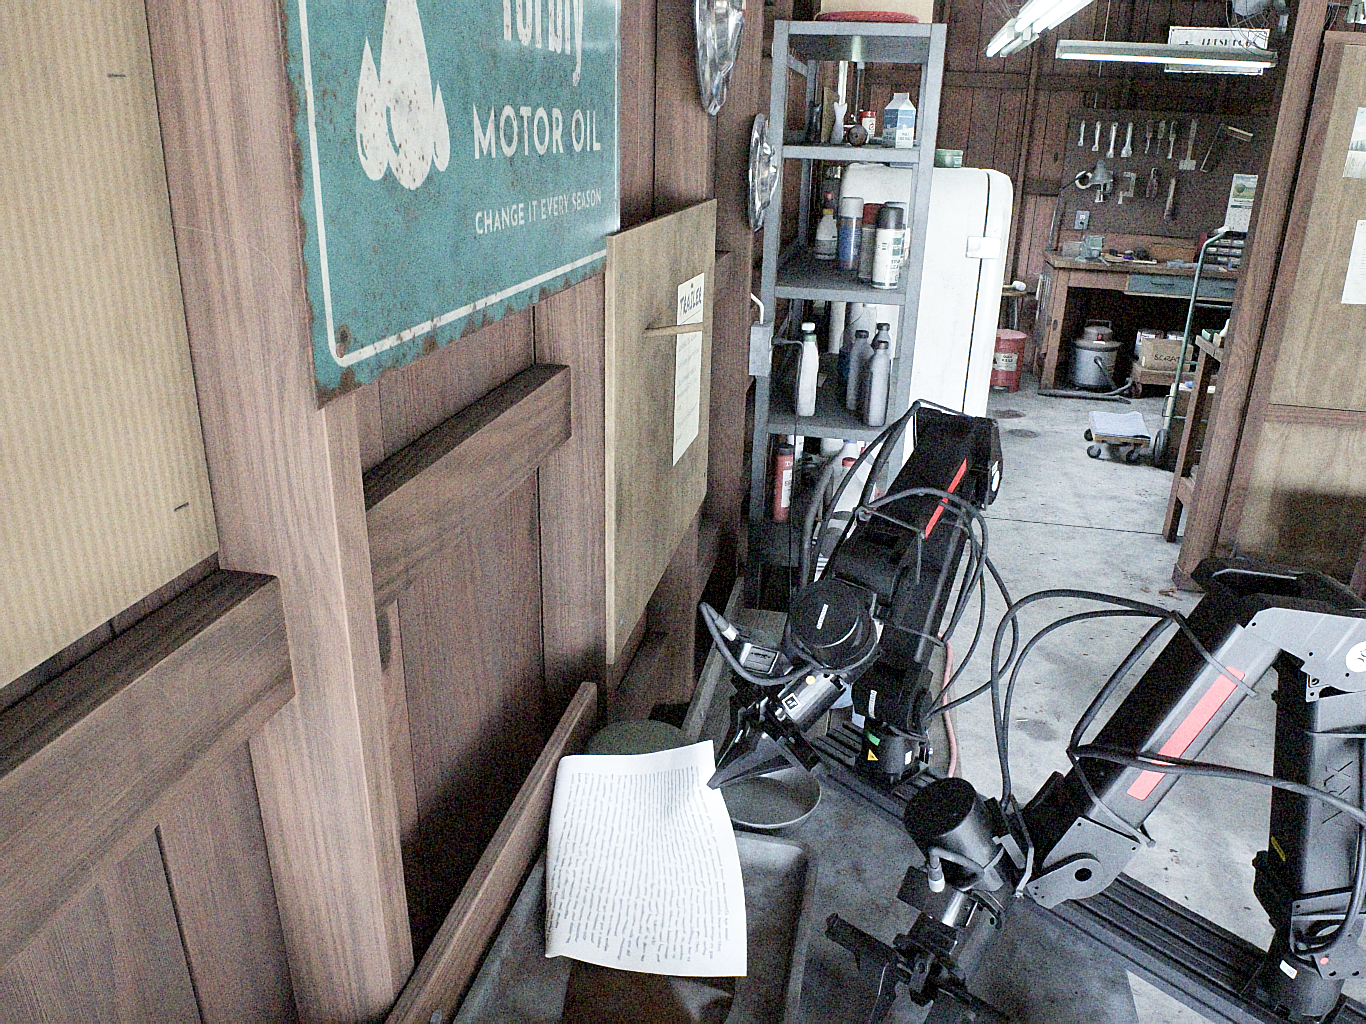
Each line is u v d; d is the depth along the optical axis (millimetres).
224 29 511
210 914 661
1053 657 3281
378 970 740
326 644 639
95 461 513
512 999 856
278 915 747
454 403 979
